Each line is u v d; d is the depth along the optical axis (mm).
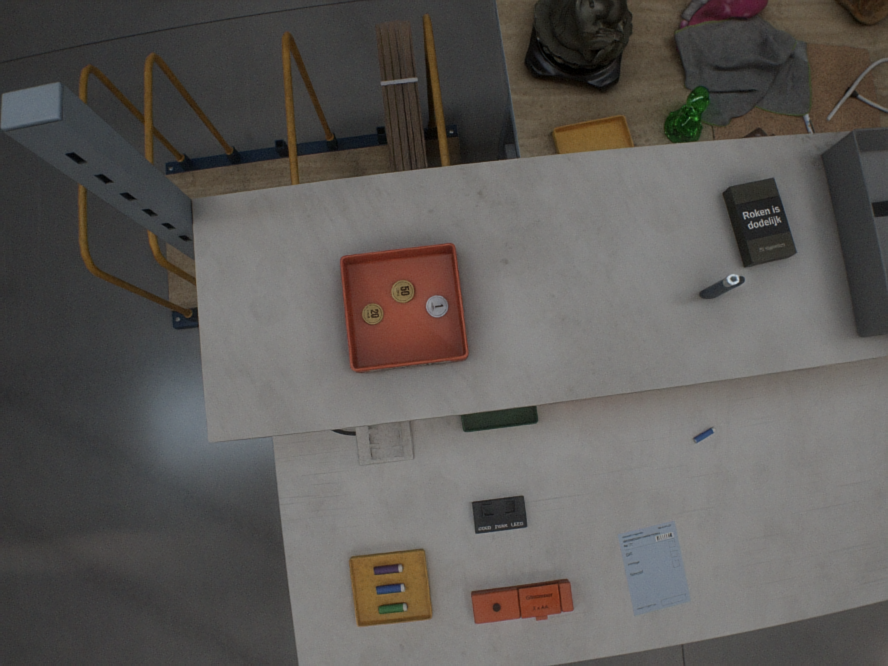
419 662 1130
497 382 711
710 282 725
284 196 737
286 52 1444
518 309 721
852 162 684
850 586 1143
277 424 706
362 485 1169
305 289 724
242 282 725
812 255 729
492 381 711
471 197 737
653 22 1280
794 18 1284
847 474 1169
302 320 719
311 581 1147
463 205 735
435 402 709
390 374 712
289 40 1461
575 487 1168
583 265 727
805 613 1137
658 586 1145
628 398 1188
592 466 1173
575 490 1167
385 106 1632
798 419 1182
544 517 1162
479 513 1149
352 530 1159
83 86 1438
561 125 1252
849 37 1280
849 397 1187
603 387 711
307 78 1698
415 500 1165
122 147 567
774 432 1179
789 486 1167
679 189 738
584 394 710
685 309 721
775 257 706
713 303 722
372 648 1133
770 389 1189
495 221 733
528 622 1139
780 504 1163
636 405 1186
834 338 717
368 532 1158
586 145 1243
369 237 731
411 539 1157
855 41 1279
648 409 1185
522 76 1264
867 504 1162
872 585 1143
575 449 1176
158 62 1511
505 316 720
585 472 1171
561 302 722
